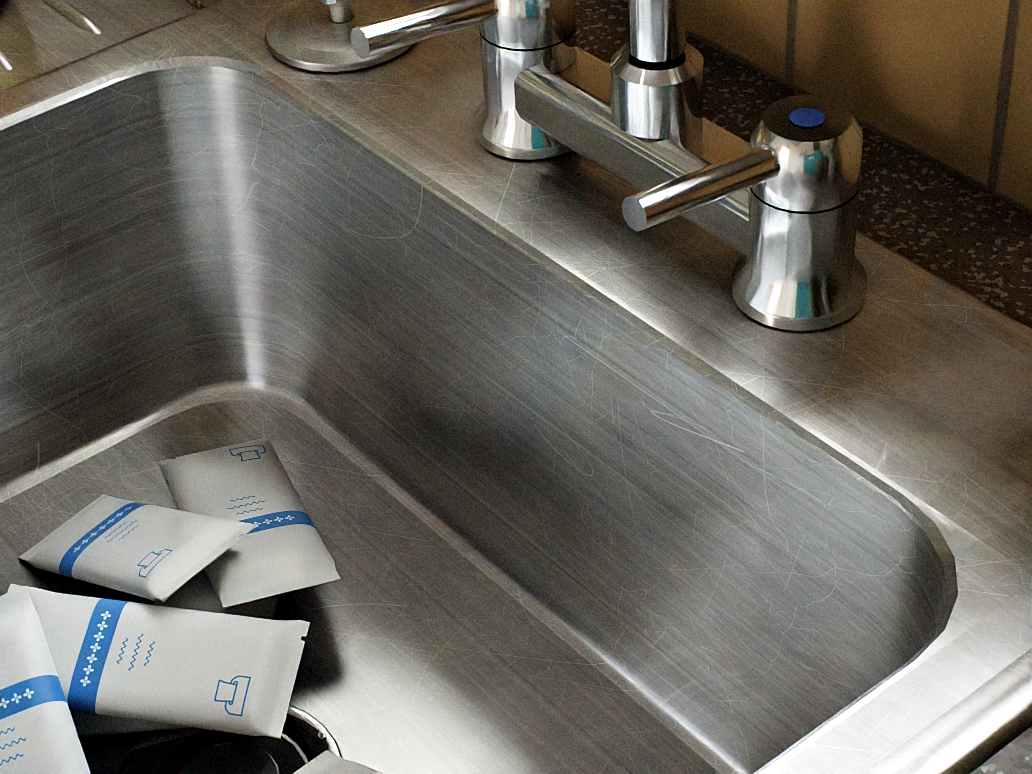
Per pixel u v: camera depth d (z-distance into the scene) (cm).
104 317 90.9
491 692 80.5
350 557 87.0
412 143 80.5
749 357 68.9
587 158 75.9
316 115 83.3
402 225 81.1
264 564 81.7
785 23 81.2
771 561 69.8
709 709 76.8
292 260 90.2
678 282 72.4
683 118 72.1
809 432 65.8
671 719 78.8
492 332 78.8
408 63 85.4
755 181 65.9
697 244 74.2
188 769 77.8
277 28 87.0
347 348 89.2
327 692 81.0
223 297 93.4
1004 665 57.5
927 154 78.0
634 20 70.5
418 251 80.9
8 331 87.9
